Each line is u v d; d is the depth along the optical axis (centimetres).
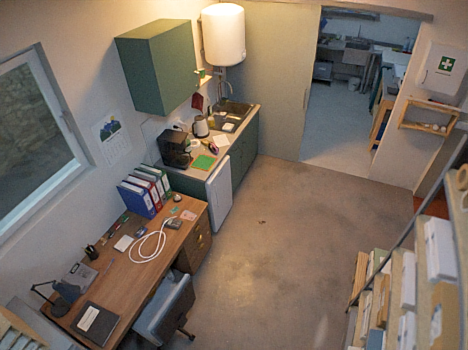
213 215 276.7
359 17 498.8
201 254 262.8
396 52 454.1
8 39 113.8
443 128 262.4
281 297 246.7
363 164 380.2
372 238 289.0
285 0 253.8
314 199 334.9
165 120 256.6
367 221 306.3
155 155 256.5
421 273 109.2
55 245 175.0
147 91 196.4
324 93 547.4
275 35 282.7
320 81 591.6
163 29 180.8
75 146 177.6
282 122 352.5
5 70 121.4
